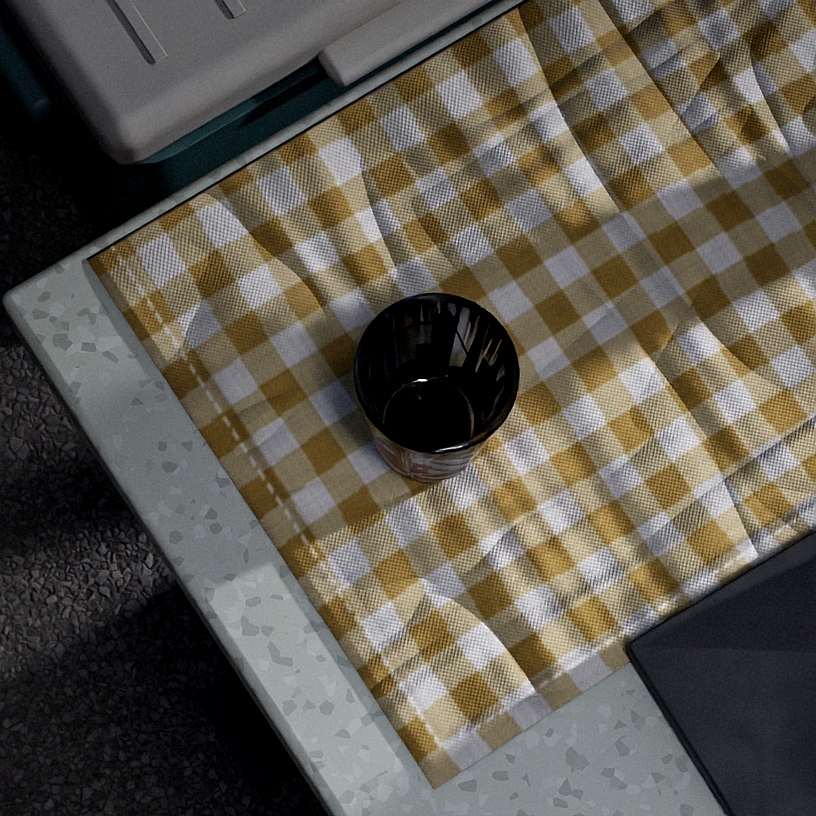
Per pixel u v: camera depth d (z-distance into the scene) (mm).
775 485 671
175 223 671
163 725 1407
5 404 1435
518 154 683
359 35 1185
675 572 664
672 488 668
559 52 690
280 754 1405
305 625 653
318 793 649
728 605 655
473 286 675
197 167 1227
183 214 672
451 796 648
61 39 1150
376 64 1188
